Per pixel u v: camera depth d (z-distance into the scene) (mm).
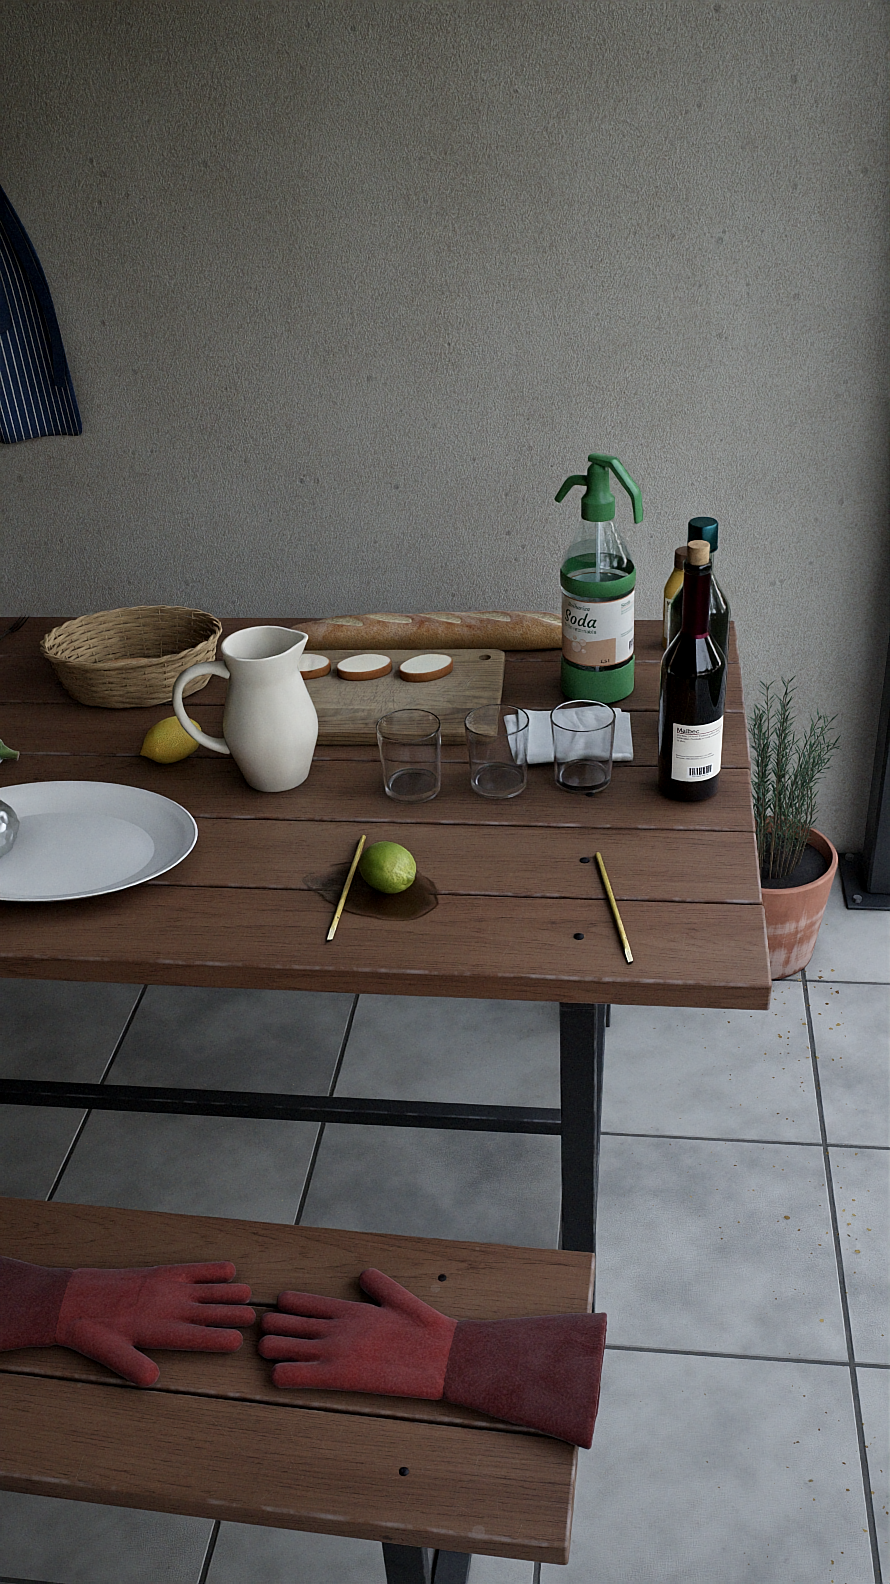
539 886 1637
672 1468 1835
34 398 2621
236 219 2419
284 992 2670
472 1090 2428
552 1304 1519
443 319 2464
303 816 1787
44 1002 2685
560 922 1579
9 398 2607
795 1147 2279
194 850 1738
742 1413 1895
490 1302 1525
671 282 2382
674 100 2235
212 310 2507
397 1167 2293
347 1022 2592
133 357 2571
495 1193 2236
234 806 1815
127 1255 1606
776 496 2554
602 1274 2096
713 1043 2489
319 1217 2216
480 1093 2421
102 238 2465
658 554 2642
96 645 2148
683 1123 2336
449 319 2463
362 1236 1610
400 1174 2280
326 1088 2452
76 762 1930
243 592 2795
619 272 2385
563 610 1940
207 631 2113
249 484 2673
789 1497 1793
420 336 2485
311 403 2574
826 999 2567
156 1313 1506
